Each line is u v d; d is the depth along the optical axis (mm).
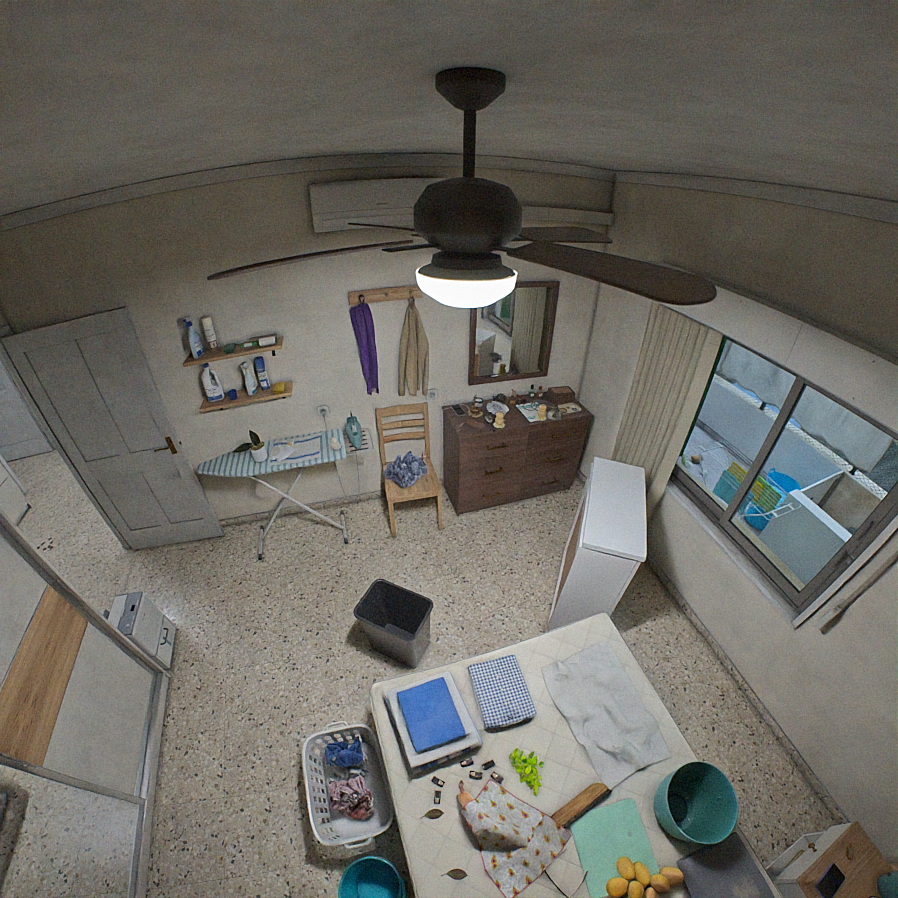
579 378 3425
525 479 3324
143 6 236
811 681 1564
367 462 3286
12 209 1295
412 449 3347
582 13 311
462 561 2983
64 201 1487
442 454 3479
